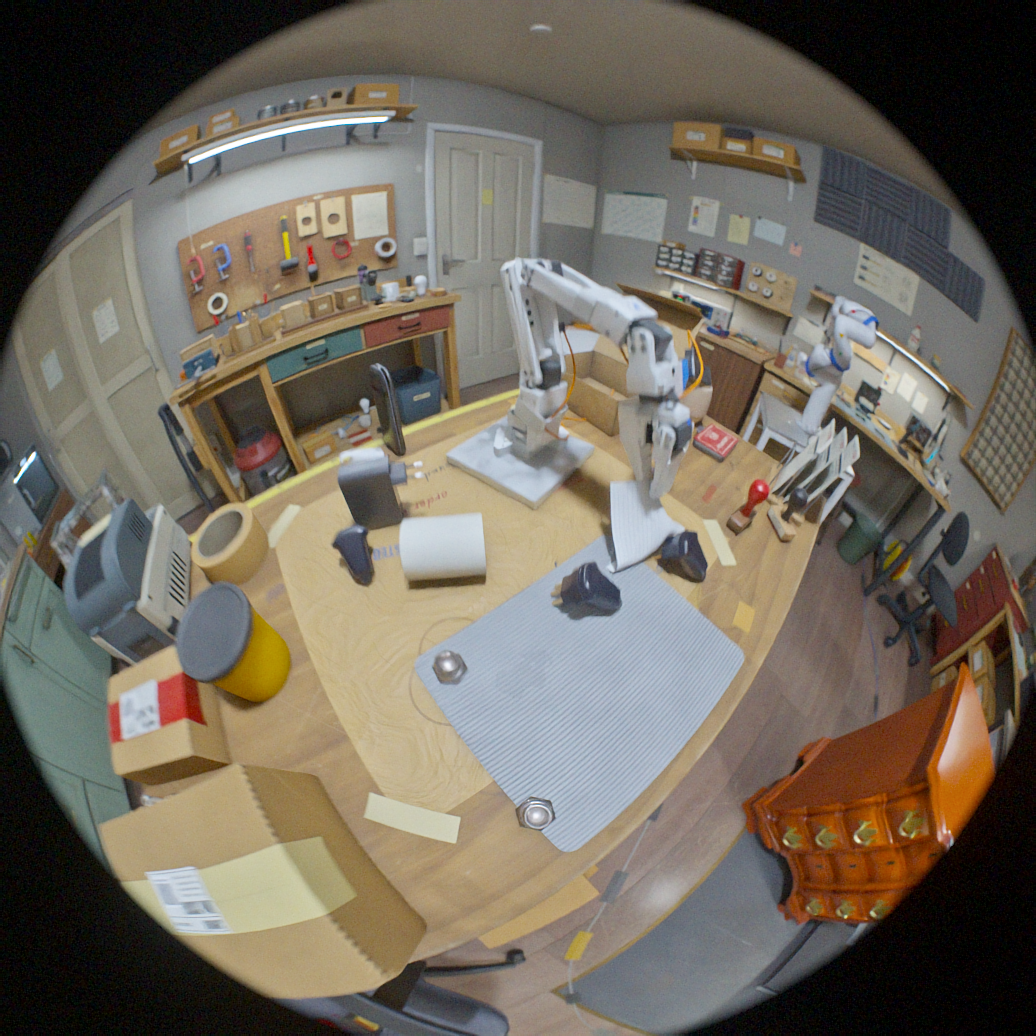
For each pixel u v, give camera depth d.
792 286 1.188
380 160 0.989
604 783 0.199
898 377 0.930
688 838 0.627
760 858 0.494
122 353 0.694
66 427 0.531
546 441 0.418
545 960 0.335
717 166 1.061
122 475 1.015
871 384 1.123
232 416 1.435
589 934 0.408
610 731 0.230
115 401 0.784
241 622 0.195
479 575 0.339
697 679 0.257
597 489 0.436
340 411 1.948
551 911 0.330
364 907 0.085
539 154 1.387
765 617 0.302
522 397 0.377
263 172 0.655
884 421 1.089
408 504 0.406
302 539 0.359
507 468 0.436
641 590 0.326
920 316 0.603
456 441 0.502
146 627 0.188
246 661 0.190
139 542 0.201
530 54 0.455
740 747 0.828
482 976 0.275
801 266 1.127
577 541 0.374
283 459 1.492
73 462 0.652
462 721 0.235
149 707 0.135
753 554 0.366
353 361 1.797
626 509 0.340
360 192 1.072
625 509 0.341
